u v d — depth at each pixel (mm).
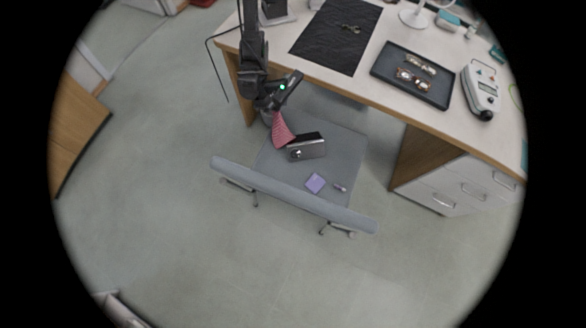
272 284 1125
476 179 770
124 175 1340
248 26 523
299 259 1175
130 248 1172
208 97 1571
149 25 1905
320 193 841
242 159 1391
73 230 1188
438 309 1059
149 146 1419
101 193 1290
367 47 775
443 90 700
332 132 942
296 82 587
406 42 794
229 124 1487
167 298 1080
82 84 1423
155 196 1293
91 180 1321
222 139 1443
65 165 1214
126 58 1735
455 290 1095
